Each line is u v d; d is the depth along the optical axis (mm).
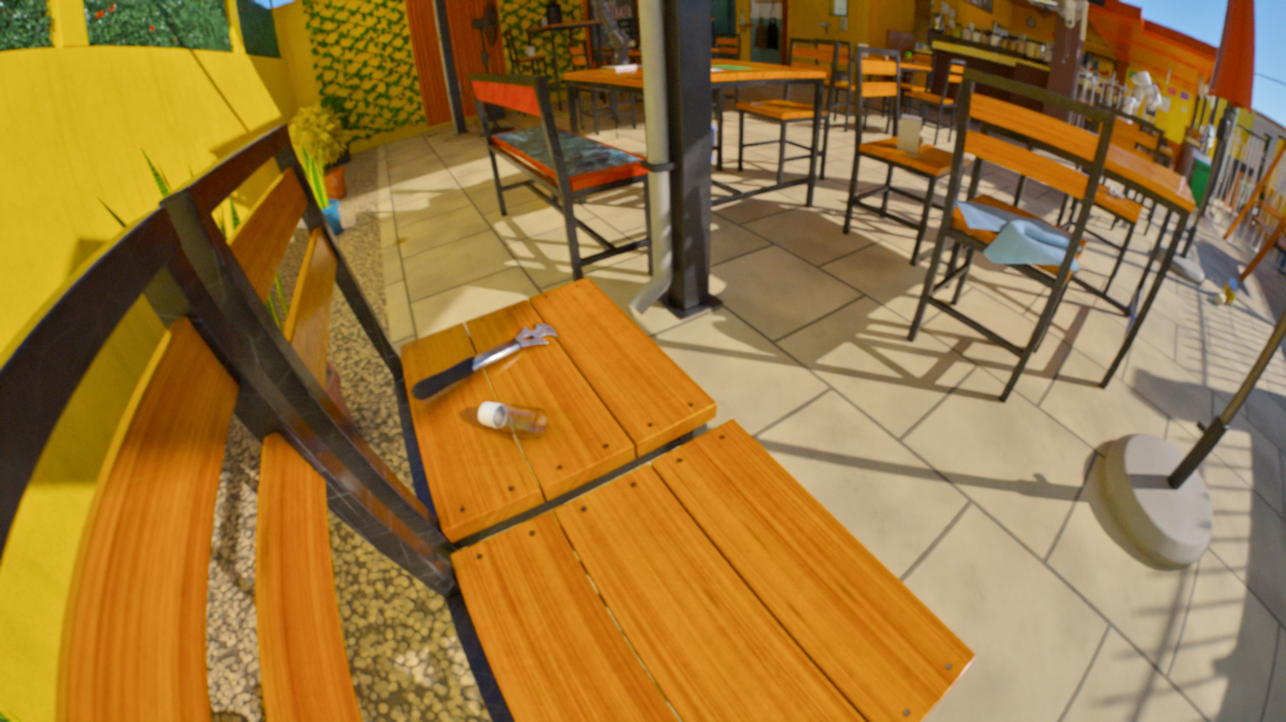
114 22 718
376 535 327
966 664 285
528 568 422
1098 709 382
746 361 1336
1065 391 1083
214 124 1802
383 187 3251
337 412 346
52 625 234
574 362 686
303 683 130
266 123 2883
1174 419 873
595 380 649
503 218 2375
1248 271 1413
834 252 1861
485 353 681
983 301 1512
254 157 327
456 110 4526
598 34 4875
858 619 350
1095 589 591
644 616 378
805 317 1495
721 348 1392
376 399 1278
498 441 564
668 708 305
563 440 563
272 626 138
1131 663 417
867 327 1429
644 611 382
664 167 1250
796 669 321
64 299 75
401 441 1140
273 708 106
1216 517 550
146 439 113
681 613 378
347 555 848
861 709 279
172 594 90
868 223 2103
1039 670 509
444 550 479
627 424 579
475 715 595
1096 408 1001
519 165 1734
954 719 497
